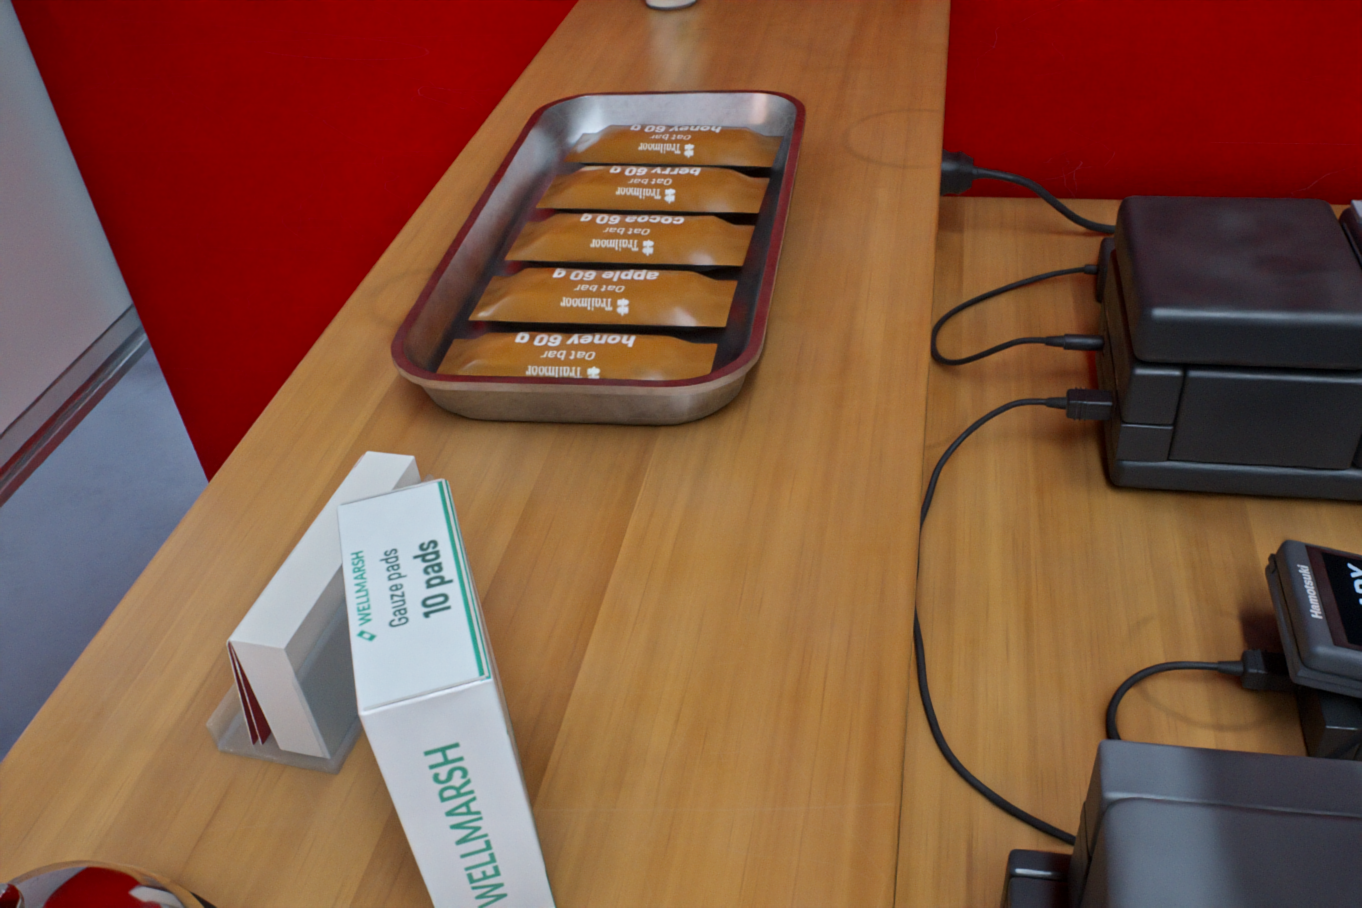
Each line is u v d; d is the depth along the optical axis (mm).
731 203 618
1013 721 612
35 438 1272
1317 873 329
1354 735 470
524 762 369
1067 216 963
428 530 304
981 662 644
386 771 271
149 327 1367
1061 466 764
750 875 332
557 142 703
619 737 373
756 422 494
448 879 301
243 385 1396
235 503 480
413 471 406
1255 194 1023
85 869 298
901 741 365
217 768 376
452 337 552
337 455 500
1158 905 326
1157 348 666
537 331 561
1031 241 989
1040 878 431
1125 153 1023
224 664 411
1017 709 618
